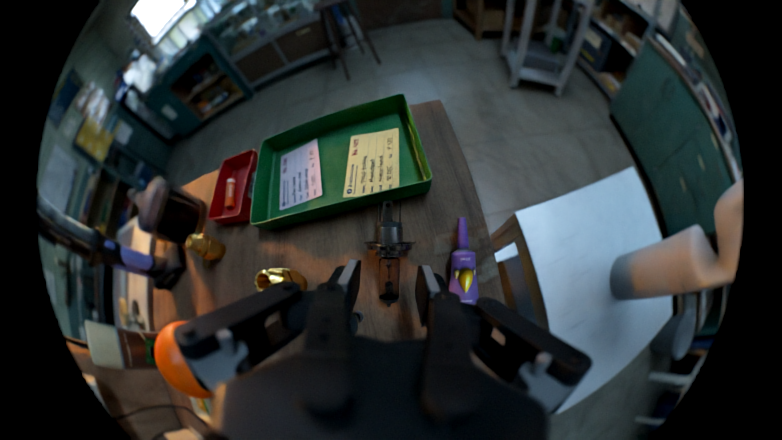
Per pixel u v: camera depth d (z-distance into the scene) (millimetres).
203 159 1603
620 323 193
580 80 1137
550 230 300
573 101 1070
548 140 1000
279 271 166
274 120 1510
